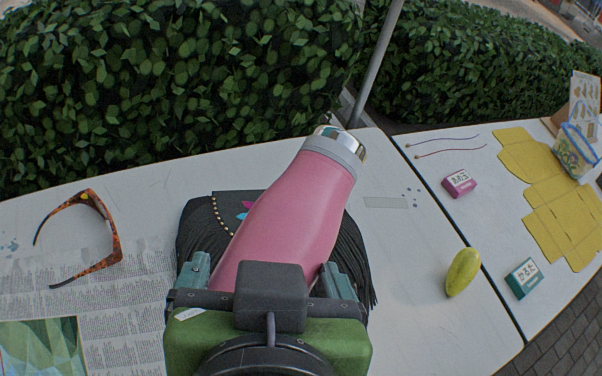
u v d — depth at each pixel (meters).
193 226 0.587
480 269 0.711
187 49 0.794
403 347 0.580
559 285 0.782
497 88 1.423
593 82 1.218
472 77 1.284
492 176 0.970
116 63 0.732
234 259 0.283
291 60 0.947
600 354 1.461
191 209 0.624
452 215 0.843
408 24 1.147
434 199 0.873
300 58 0.954
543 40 1.519
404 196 0.787
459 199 0.881
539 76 1.512
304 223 0.286
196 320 0.173
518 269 0.750
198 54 0.816
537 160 1.087
